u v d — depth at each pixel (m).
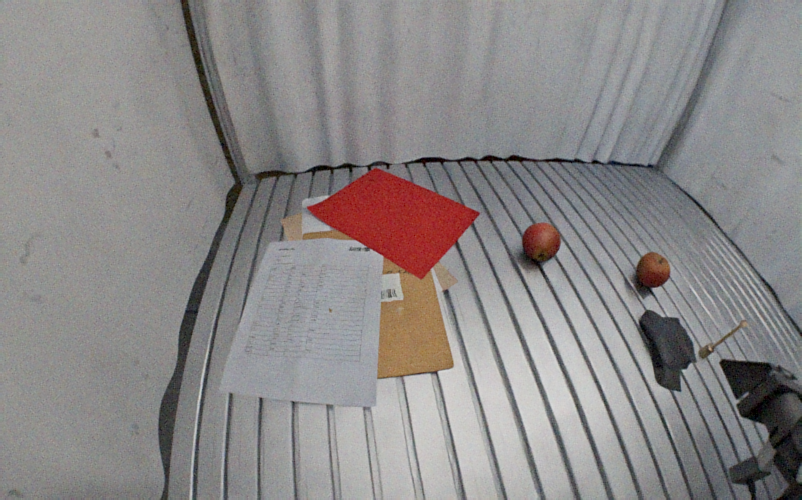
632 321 0.402
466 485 0.260
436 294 0.433
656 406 0.307
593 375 0.351
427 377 0.351
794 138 0.321
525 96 0.615
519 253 0.501
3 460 0.061
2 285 0.100
